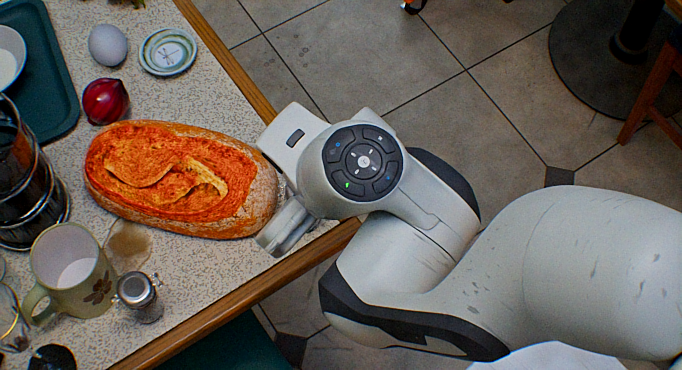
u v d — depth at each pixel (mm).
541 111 2224
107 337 1165
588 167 2146
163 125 1217
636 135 2192
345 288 761
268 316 1959
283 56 2301
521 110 2225
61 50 1396
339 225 1250
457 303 615
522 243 560
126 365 1146
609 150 2170
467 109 2225
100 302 1150
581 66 2262
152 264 1217
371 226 786
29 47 1395
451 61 2296
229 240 1236
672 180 2129
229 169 1181
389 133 744
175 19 1425
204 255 1225
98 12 1434
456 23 2357
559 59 2279
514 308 574
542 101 2238
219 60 1385
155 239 1236
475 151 2166
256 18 2362
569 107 2231
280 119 880
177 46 1388
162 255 1224
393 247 765
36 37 1405
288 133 875
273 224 919
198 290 1200
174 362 1416
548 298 530
